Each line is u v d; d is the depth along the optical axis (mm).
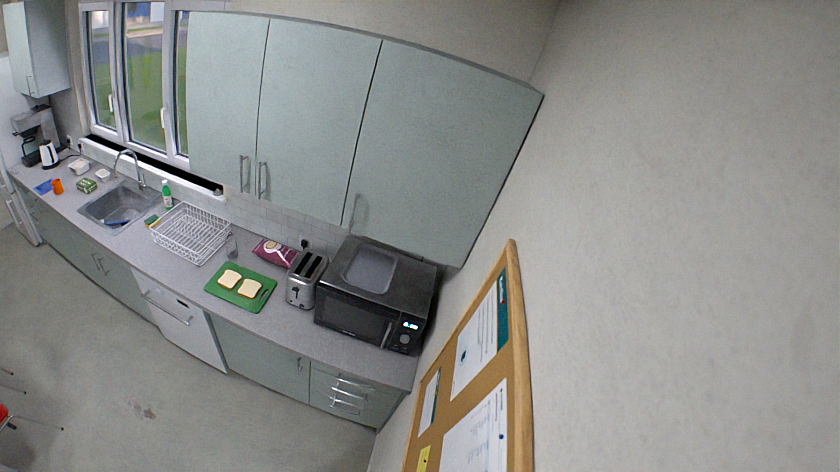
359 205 1150
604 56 484
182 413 1473
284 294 1513
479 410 513
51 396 1040
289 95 955
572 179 516
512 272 616
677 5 267
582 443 252
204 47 881
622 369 249
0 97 990
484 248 1001
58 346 1297
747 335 132
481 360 614
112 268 1463
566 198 520
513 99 852
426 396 947
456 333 903
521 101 850
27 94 1109
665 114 287
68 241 1506
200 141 1111
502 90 844
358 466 1632
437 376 915
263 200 1634
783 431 80
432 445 676
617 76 423
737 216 168
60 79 1252
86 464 902
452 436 578
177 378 1637
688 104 247
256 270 1570
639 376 223
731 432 113
